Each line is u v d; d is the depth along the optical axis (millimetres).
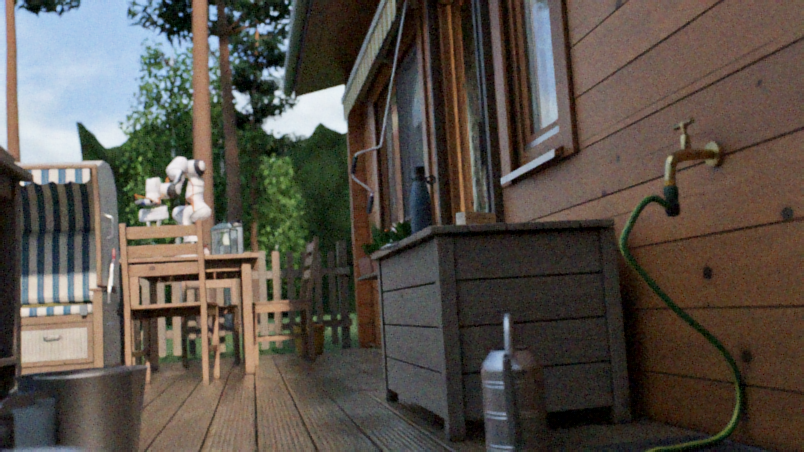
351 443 2043
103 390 1367
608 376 2095
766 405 1643
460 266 2037
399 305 2609
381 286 2937
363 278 5847
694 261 1891
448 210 4246
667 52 1974
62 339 5409
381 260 2949
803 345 1525
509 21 3200
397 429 2223
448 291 2013
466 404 1996
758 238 1649
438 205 4250
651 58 2053
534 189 2929
